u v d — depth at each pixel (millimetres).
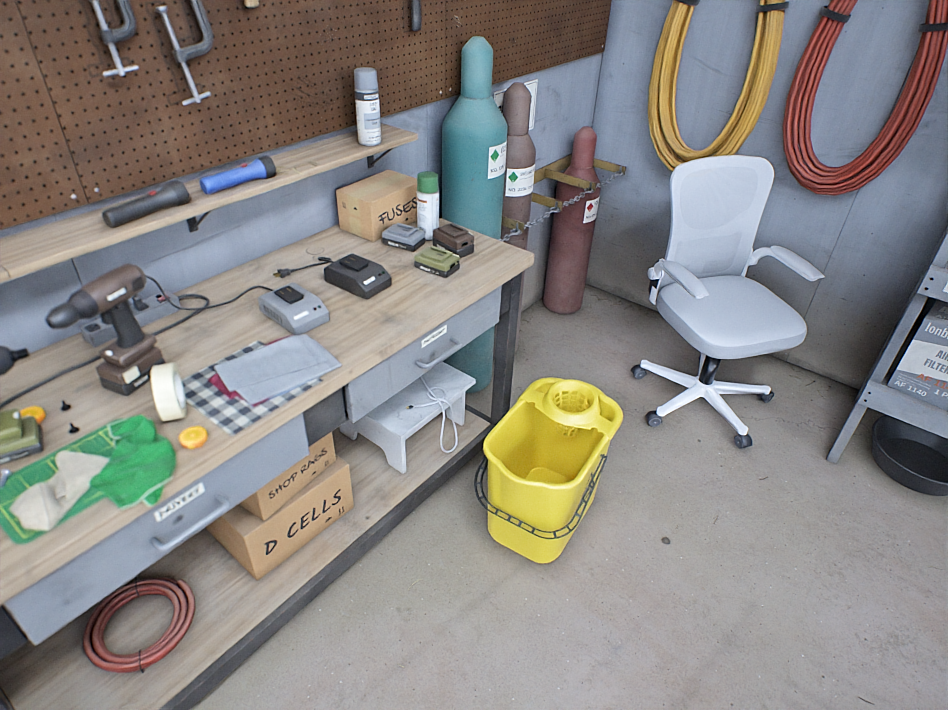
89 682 1533
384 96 1937
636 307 3401
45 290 1416
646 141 2962
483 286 1741
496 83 2381
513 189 2469
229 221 1715
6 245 1278
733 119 2533
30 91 1224
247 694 1734
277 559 1793
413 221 2049
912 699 1769
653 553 2138
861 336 2748
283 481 1693
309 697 1732
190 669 1565
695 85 2708
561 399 2138
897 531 2239
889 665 1846
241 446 1257
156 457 1177
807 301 2827
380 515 1962
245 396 1325
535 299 3382
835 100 2411
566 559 2110
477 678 1785
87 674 1549
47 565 1021
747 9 2457
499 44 2264
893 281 2570
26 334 1422
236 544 1730
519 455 2240
